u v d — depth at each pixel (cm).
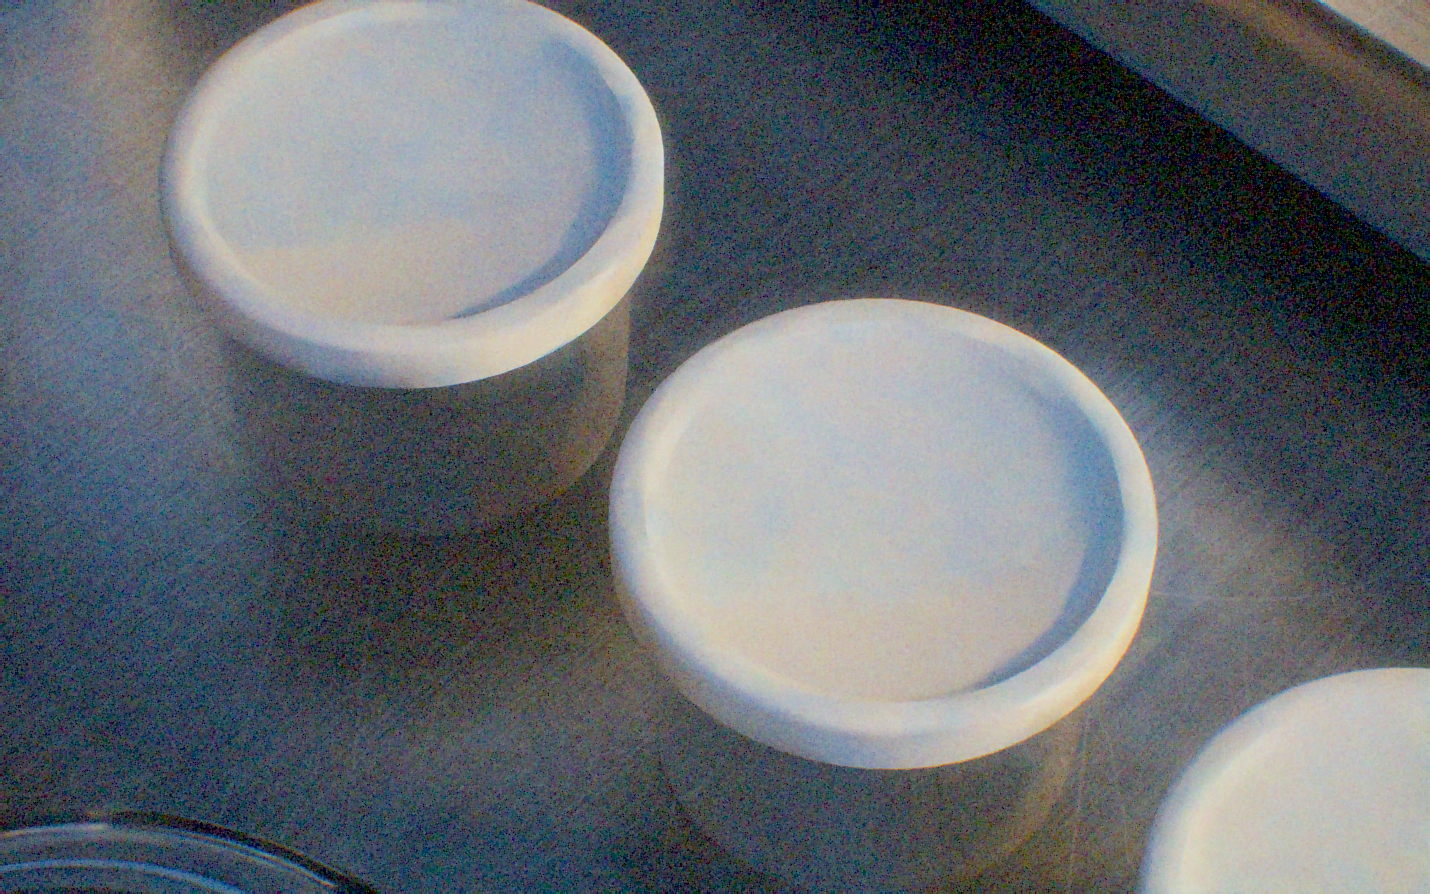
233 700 51.4
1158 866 43.4
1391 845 43.8
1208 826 44.0
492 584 52.8
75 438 54.5
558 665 51.9
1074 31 57.2
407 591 52.7
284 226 50.2
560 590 52.8
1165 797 44.1
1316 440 54.8
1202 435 54.8
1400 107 52.2
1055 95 59.5
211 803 50.3
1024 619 46.0
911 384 48.5
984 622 46.0
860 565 46.5
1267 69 53.8
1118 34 56.0
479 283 49.6
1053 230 57.5
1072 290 56.7
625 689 51.6
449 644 52.1
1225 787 44.3
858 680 45.3
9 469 54.1
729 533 46.8
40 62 59.8
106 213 57.5
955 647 45.7
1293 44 53.1
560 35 52.5
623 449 47.5
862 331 49.0
